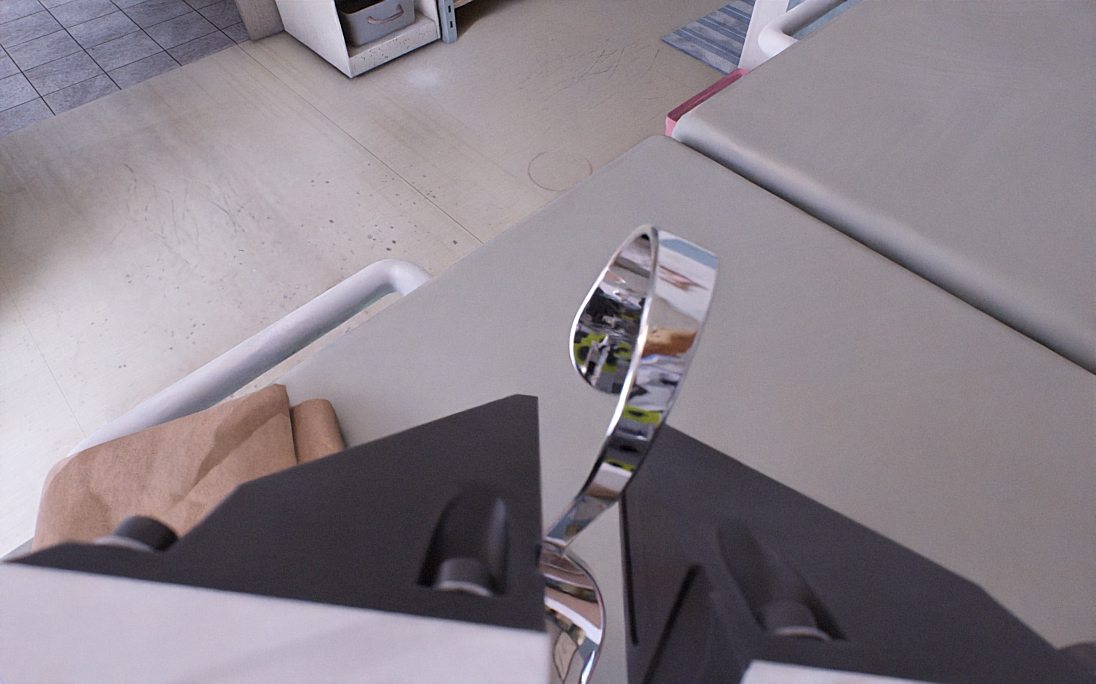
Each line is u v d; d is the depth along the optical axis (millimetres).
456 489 67
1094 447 200
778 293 241
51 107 1869
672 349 72
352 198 1600
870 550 68
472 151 1715
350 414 210
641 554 80
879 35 361
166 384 1258
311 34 1951
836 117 312
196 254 1483
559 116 1811
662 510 73
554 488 193
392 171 1665
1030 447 200
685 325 74
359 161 1693
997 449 200
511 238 261
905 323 231
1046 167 286
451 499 65
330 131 1779
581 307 120
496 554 60
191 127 1799
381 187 1626
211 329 1343
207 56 2040
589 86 1906
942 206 271
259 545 52
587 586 118
